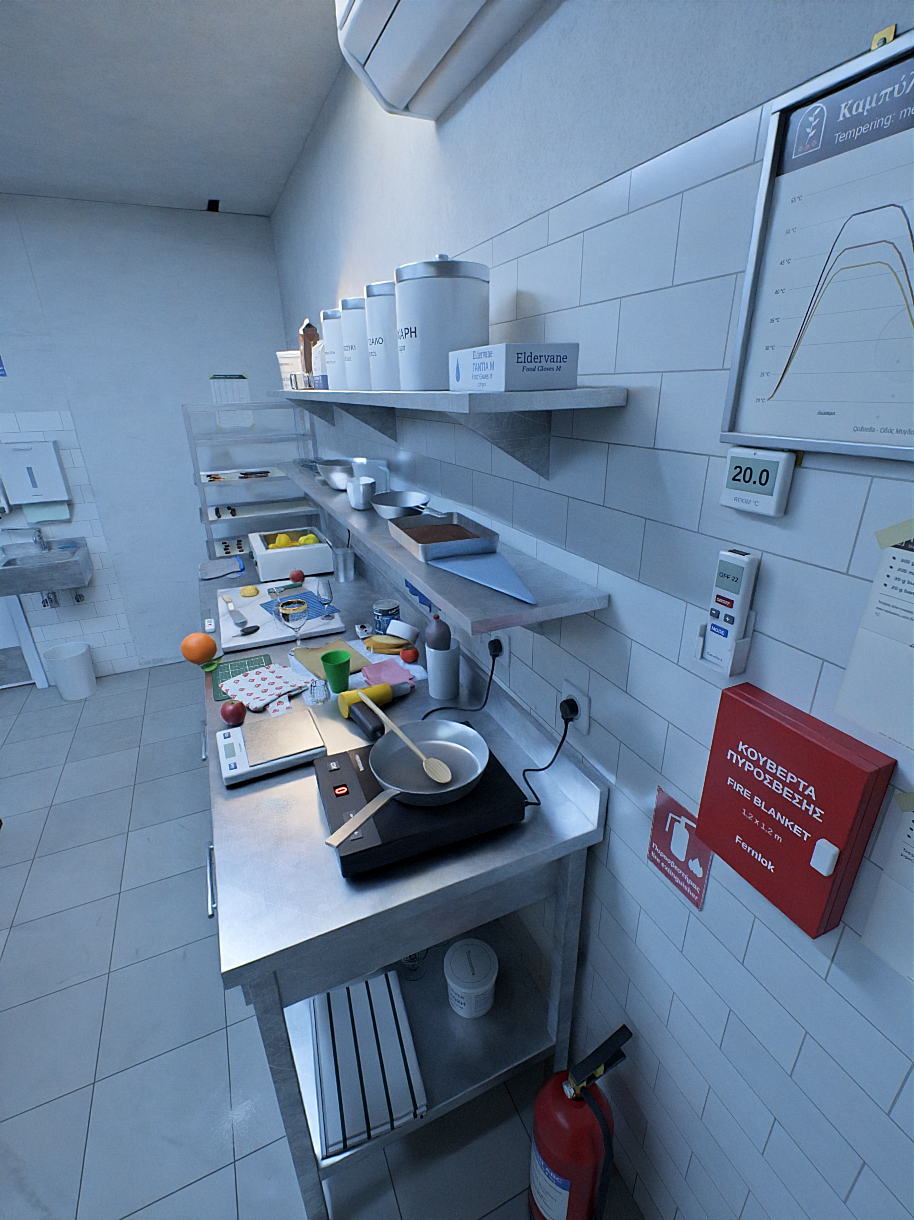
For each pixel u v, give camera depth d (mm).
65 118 1941
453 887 956
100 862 2165
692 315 692
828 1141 726
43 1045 1562
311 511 2997
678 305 709
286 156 2302
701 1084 949
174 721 3075
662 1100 1067
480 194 1087
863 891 621
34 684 3499
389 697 1472
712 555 730
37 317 2852
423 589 1014
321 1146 1139
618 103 739
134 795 2519
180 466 3349
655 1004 1031
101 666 3558
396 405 971
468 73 1018
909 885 574
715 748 725
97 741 2914
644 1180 1185
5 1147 1352
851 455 552
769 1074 801
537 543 1124
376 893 938
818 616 613
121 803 2472
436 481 1556
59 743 2905
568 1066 1441
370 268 1743
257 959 835
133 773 2664
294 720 1362
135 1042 1564
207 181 2559
